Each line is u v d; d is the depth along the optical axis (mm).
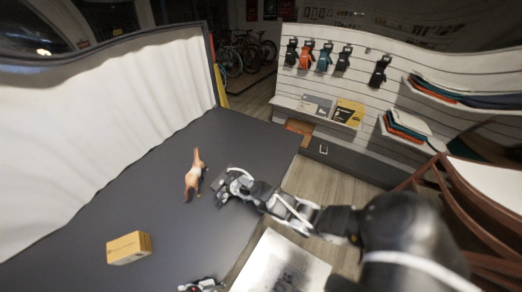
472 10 1868
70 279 337
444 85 627
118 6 1894
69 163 448
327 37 1096
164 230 504
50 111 340
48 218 406
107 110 544
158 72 682
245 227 519
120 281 351
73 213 491
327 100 1398
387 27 2608
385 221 145
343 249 1010
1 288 344
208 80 1022
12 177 329
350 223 203
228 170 485
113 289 329
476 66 645
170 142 872
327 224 242
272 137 889
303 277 582
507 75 630
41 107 322
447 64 694
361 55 1037
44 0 1318
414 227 111
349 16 2902
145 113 713
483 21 1890
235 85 3191
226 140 876
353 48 1039
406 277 91
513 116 1442
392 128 1018
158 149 828
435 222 102
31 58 277
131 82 595
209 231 508
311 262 633
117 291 327
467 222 366
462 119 795
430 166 586
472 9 1864
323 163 1631
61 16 1397
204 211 564
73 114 421
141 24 2381
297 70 1435
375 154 1502
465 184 393
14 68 284
